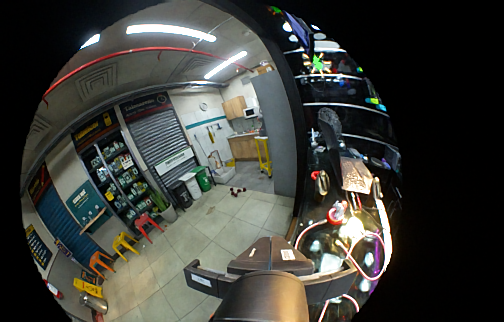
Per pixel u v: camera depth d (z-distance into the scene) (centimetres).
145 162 185.4
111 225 150.1
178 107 204.3
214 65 136.8
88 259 104.5
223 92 266.4
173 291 89.3
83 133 89.5
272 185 190.9
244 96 237.7
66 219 78.6
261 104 103.0
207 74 171.1
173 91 184.7
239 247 118.8
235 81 218.2
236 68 162.1
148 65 76.3
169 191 209.6
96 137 110.9
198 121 246.0
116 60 33.6
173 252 143.0
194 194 240.8
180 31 31.4
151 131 181.6
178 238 165.4
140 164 179.4
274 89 79.5
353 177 18.8
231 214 171.7
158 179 211.1
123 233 153.7
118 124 133.8
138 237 190.1
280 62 36.8
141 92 121.2
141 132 168.8
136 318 50.8
